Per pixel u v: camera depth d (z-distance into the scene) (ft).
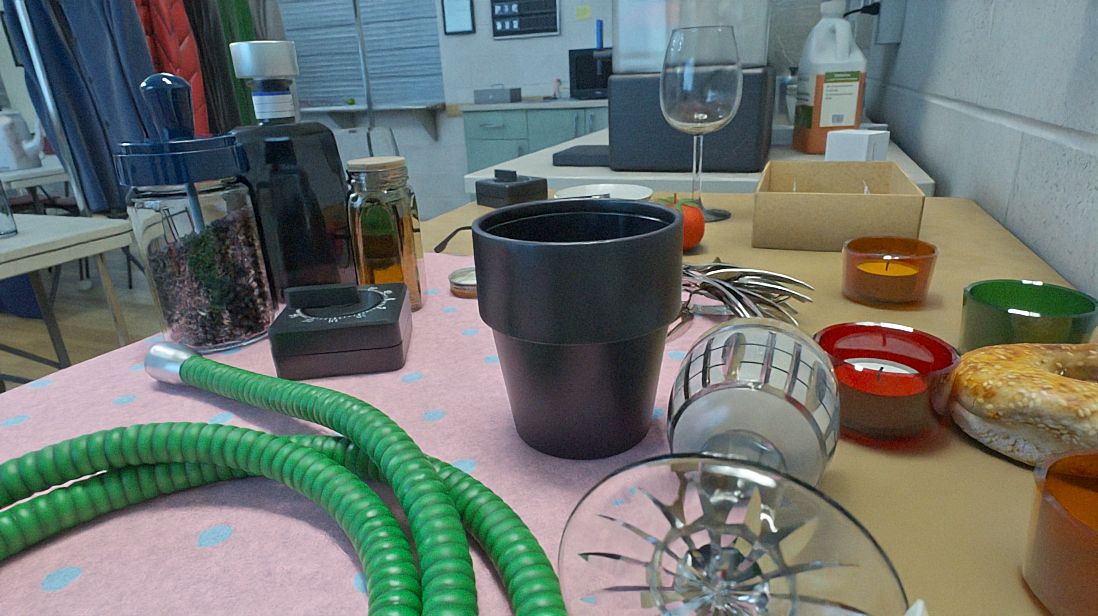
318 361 1.118
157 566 0.701
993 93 2.218
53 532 0.744
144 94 1.153
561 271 0.714
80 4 5.613
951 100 2.845
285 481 0.758
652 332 0.791
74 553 0.727
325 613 0.627
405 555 0.631
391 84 16.398
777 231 1.798
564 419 0.816
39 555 0.727
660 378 1.069
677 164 3.217
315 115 16.623
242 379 1.004
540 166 3.706
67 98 6.142
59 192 18.899
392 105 14.865
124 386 1.140
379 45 16.084
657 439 0.894
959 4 2.861
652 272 0.741
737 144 3.080
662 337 0.822
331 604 0.638
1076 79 1.545
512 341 0.798
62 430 0.999
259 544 0.727
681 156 3.196
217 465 0.820
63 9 5.781
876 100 5.841
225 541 0.735
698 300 1.418
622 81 3.176
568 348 0.761
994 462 0.825
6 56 17.361
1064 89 1.611
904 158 3.328
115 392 1.118
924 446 0.866
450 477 0.745
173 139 1.162
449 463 0.862
